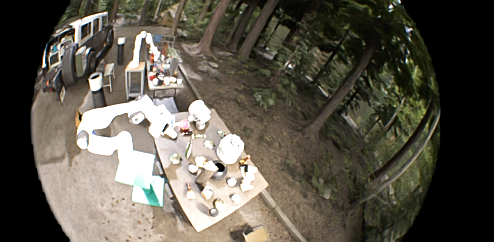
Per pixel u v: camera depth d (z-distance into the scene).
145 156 0.972
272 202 1.882
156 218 1.110
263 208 1.846
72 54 0.489
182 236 1.087
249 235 1.141
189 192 0.784
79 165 0.794
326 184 2.435
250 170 1.095
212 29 4.989
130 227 0.813
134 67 1.806
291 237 1.515
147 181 0.834
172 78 2.003
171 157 0.929
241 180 1.084
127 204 1.016
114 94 2.012
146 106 0.601
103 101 1.292
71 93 1.167
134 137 1.733
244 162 1.197
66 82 0.582
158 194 1.354
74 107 1.142
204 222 0.700
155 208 1.201
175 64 2.004
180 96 2.961
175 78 2.020
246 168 1.103
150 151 1.738
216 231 1.319
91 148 0.404
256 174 1.196
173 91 2.983
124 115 1.872
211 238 1.214
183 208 0.715
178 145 1.063
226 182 1.013
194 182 0.898
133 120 0.574
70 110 1.030
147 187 0.799
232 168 1.139
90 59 1.385
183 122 1.164
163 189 1.450
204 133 1.291
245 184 0.979
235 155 1.080
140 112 0.584
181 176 0.884
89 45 1.216
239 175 1.114
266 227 1.587
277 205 1.862
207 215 0.748
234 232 1.347
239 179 1.084
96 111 0.398
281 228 1.630
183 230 1.158
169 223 1.147
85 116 0.339
